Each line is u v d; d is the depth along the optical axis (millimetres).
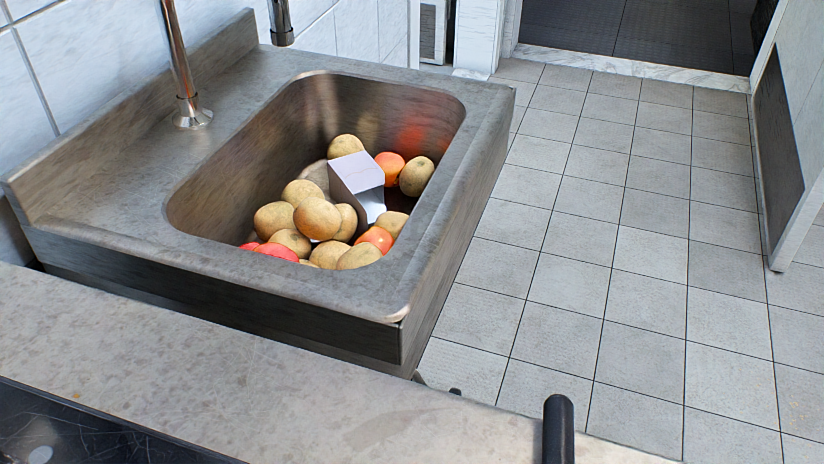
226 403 367
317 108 803
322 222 646
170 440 282
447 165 626
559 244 1827
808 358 1521
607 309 1636
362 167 747
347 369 386
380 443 349
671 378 1474
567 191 2020
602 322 1605
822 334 1578
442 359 1511
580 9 3169
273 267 515
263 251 598
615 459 342
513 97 747
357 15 1192
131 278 551
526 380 1467
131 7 648
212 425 356
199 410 364
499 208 1951
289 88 761
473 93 738
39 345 399
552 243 1830
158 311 421
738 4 3234
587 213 1936
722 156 2178
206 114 681
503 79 2595
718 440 1353
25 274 446
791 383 1466
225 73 772
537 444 349
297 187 734
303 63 794
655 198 1995
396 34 1419
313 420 359
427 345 1543
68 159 576
